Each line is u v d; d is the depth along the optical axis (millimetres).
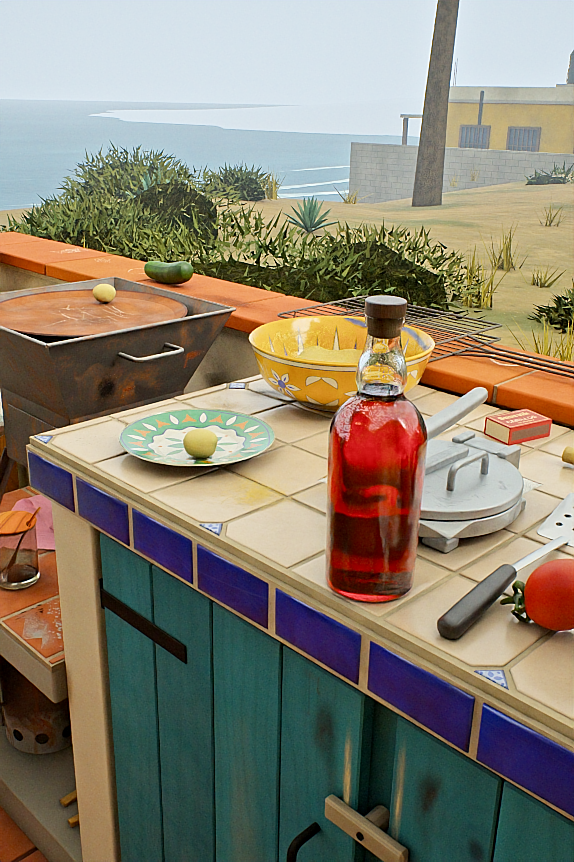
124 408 1445
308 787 869
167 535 903
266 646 862
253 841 970
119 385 1401
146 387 1451
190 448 1001
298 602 775
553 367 1253
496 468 911
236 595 840
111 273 1944
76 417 1381
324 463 1027
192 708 995
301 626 779
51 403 1386
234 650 904
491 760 651
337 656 753
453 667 669
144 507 934
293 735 866
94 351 1310
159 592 985
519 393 1204
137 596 1023
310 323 1321
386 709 788
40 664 1247
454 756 711
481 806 703
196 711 990
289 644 801
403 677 700
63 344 1251
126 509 950
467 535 831
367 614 730
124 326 1415
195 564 882
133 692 1090
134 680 1081
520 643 692
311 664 818
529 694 633
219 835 1022
